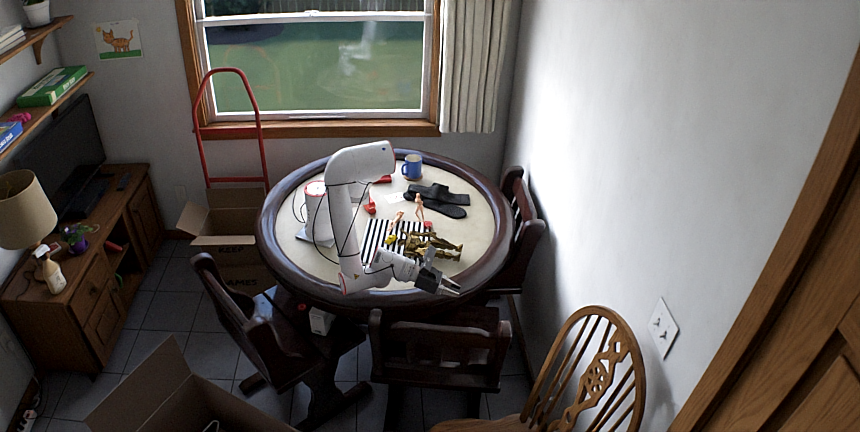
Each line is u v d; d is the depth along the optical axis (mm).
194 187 3049
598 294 1681
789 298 802
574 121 1893
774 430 819
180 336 2601
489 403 2377
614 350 1363
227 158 2953
